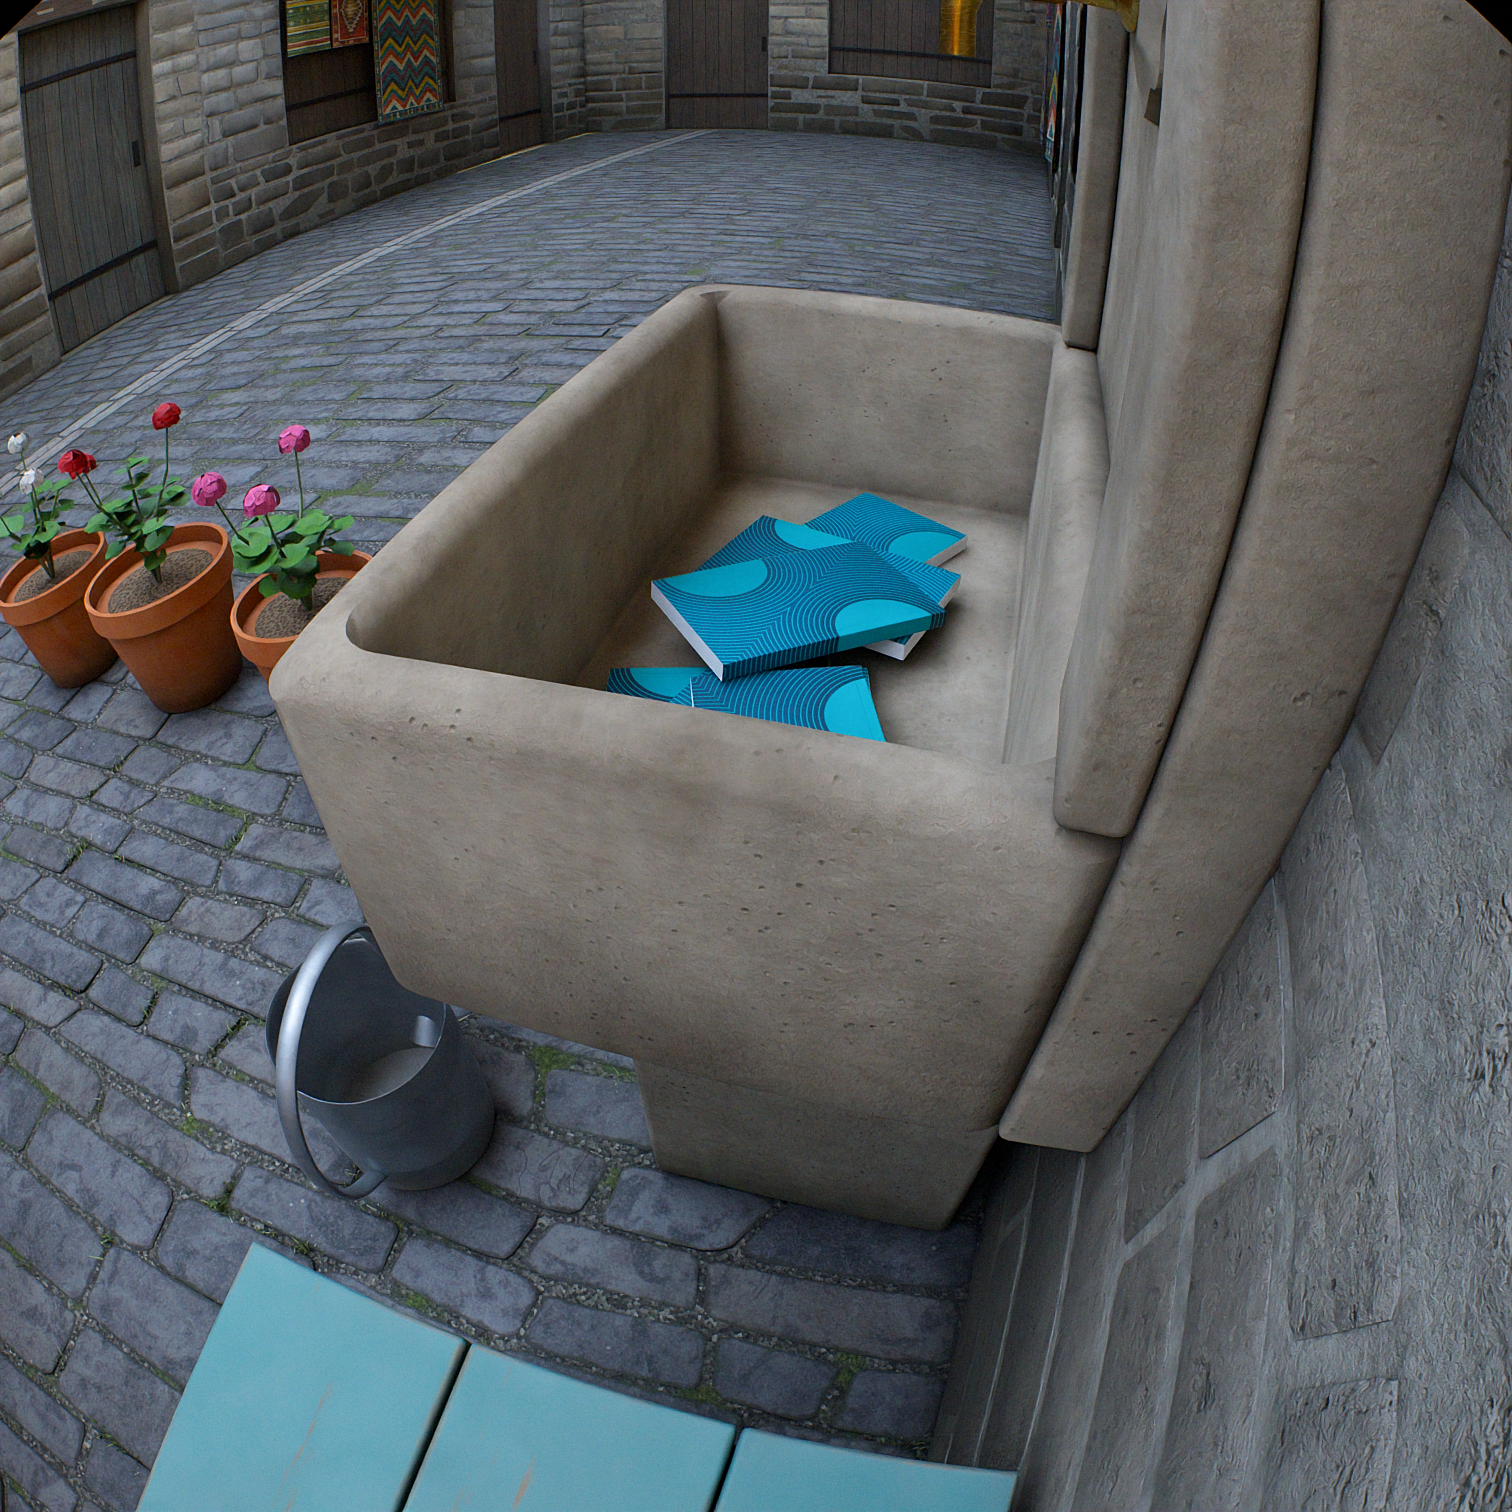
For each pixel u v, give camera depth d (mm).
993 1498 363
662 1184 981
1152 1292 351
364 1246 904
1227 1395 233
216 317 3705
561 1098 1057
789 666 831
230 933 1205
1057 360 809
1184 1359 282
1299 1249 231
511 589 639
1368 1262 186
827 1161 855
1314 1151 246
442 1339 427
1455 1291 142
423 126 5949
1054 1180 635
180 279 4319
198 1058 1061
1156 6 336
